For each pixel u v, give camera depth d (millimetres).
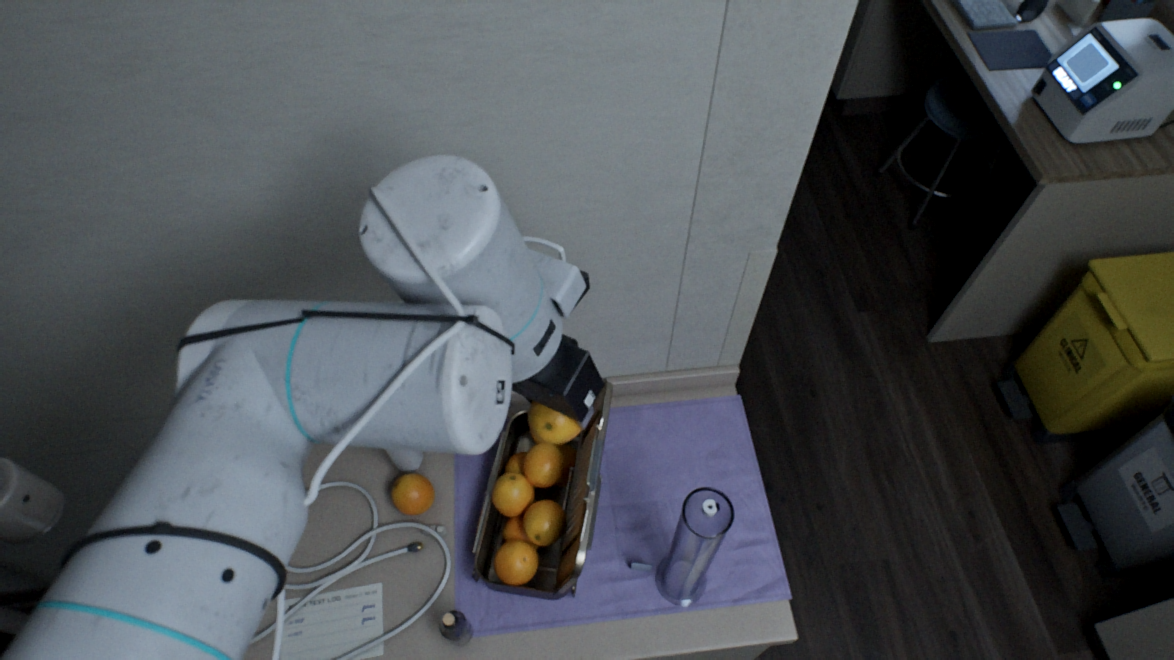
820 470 2096
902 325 2379
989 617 1871
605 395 1010
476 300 478
